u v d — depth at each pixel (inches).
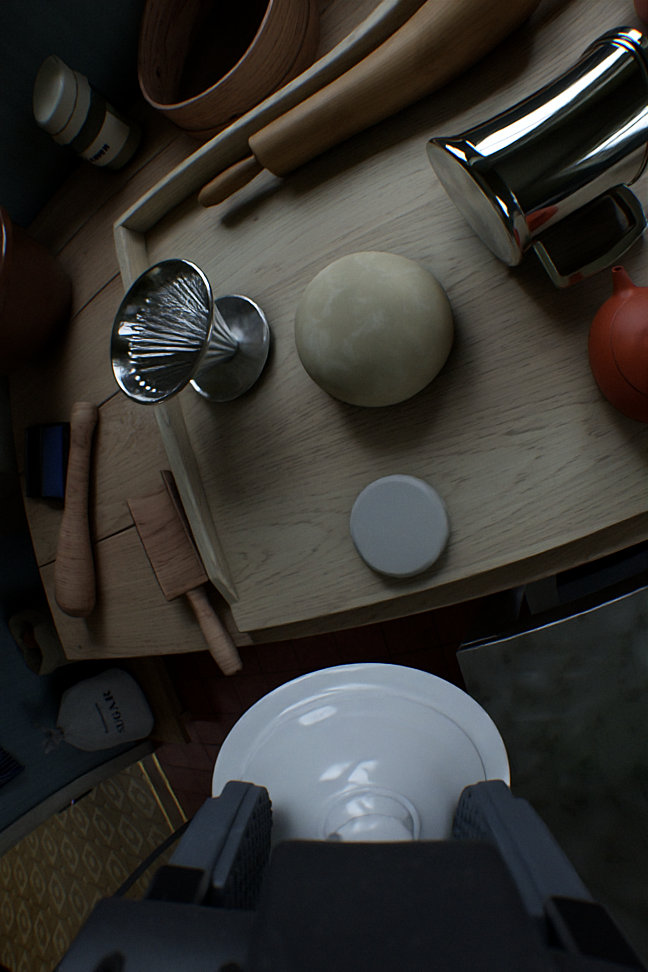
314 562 15.65
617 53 7.71
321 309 12.27
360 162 14.19
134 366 14.87
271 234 15.96
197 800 65.63
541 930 2.41
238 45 17.53
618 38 7.77
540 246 10.63
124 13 18.12
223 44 17.98
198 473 17.68
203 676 61.53
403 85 11.67
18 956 106.30
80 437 20.99
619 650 12.81
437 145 9.19
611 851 12.77
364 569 14.84
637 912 12.56
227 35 17.84
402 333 11.55
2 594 57.08
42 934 99.87
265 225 16.07
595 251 10.94
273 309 16.01
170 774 68.15
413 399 13.91
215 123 16.80
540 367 12.11
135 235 18.51
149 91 16.95
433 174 13.04
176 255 18.19
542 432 12.20
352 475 14.91
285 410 15.92
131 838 77.86
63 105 16.80
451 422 13.42
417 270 11.75
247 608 17.02
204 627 17.44
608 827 12.78
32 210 26.55
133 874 45.30
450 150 8.81
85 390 22.46
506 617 18.13
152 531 19.19
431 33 10.67
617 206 10.45
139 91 21.37
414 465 13.99
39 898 100.93
